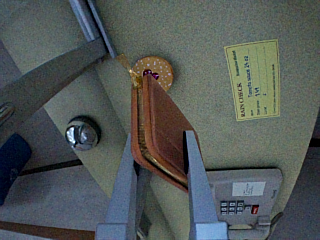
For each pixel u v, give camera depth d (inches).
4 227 62.30
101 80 11.70
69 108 14.01
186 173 5.53
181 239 31.07
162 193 21.53
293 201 36.92
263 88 9.96
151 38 8.94
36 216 61.20
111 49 9.40
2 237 60.75
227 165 16.21
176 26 8.13
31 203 67.57
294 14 5.79
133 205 5.12
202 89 11.16
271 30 6.96
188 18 7.62
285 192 17.24
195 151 5.16
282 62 8.22
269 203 16.74
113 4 7.35
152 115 4.82
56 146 70.97
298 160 13.70
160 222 27.38
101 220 50.60
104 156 18.23
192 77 10.61
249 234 18.35
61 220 55.61
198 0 6.68
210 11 7.05
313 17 5.50
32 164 84.22
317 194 35.57
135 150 4.84
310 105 9.70
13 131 5.55
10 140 63.46
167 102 5.98
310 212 33.88
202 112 12.59
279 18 6.27
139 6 7.39
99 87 12.19
